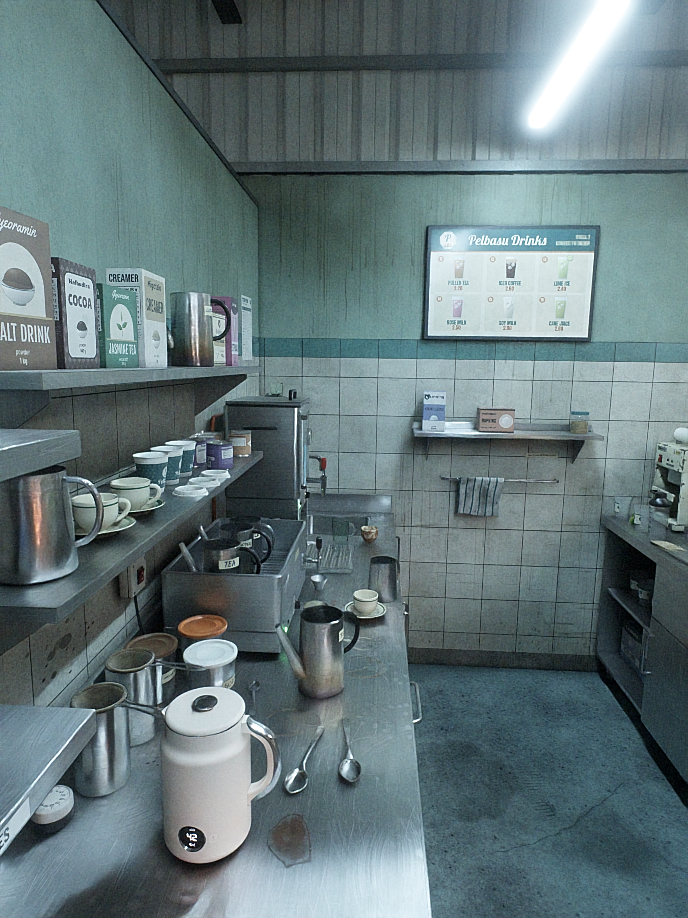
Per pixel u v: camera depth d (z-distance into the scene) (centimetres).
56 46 111.5
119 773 108.3
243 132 295.7
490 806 222.4
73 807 101.9
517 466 306.4
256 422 213.7
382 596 193.5
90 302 98.6
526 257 288.0
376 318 299.4
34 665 109.2
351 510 311.6
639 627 300.6
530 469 306.2
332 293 298.8
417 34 281.5
